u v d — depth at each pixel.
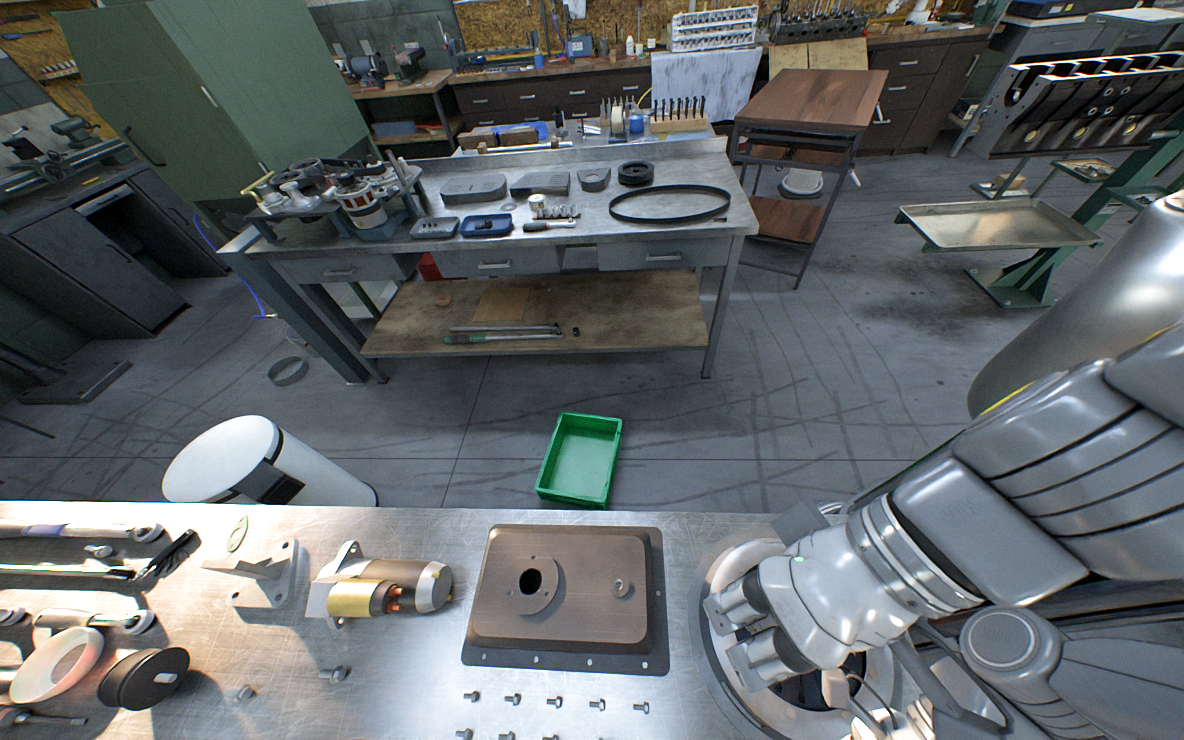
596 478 1.585
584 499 1.409
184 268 2.916
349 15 3.207
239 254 1.415
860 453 1.563
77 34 1.246
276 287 1.558
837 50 2.734
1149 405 0.130
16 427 2.067
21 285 2.169
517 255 1.366
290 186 1.273
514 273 1.430
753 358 1.953
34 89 2.321
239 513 0.703
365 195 1.243
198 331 2.515
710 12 2.721
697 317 1.816
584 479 1.586
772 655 0.210
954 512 0.171
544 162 1.683
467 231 1.291
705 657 0.504
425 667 0.525
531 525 0.640
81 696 0.536
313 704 0.509
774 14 2.720
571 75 3.016
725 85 2.973
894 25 2.948
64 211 2.100
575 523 0.639
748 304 2.234
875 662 0.458
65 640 0.578
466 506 1.554
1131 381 0.131
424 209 1.488
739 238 1.273
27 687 0.540
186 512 0.713
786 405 1.747
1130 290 0.313
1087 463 0.136
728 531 0.610
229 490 1.038
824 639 0.187
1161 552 0.126
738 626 0.231
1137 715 0.204
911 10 3.022
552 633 0.481
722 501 1.480
